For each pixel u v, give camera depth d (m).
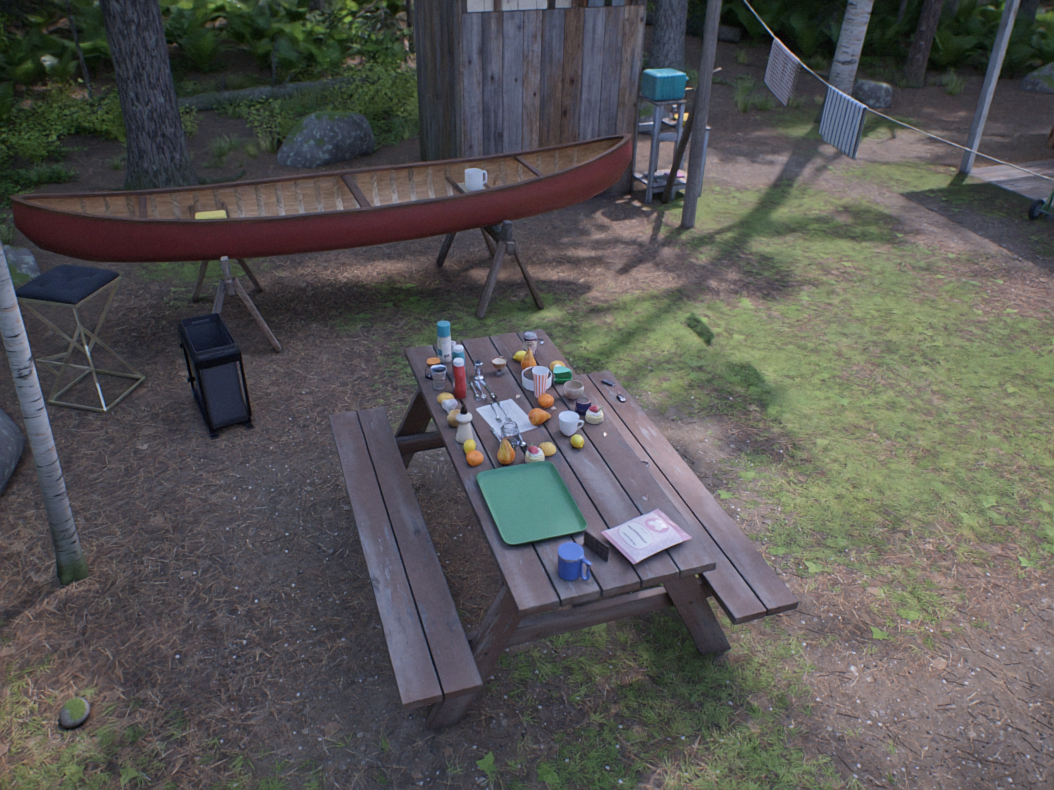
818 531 4.254
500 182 6.594
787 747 3.207
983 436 4.974
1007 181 9.047
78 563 3.878
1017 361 5.739
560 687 3.432
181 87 11.700
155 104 7.719
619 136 6.464
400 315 6.199
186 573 3.952
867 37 14.047
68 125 9.562
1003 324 6.201
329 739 3.216
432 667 2.980
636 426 4.264
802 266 7.044
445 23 7.477
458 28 7.175
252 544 4.123
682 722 3.298
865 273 6.937
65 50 12.516
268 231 5.422
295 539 4.159
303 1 13.747
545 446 3.503
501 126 7.710
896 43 15.079
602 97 7.926
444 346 4.089
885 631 3.700
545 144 7.953
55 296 4.710
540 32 7.411
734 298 6.511
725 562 3.444
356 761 3.138
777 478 4.613
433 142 8.521
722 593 3.298
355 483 3.851
